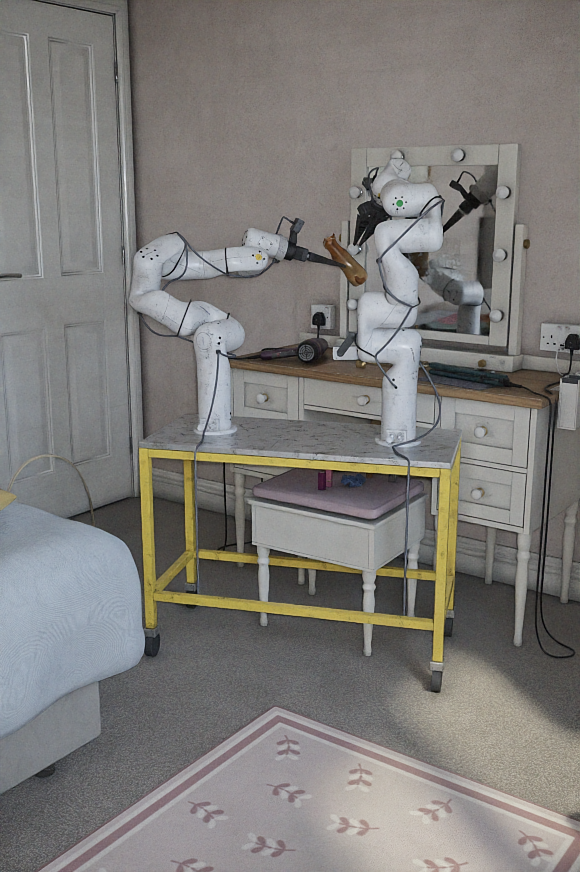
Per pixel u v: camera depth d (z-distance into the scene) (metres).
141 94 3.893
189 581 3.108
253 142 3.616
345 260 3.061
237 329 2.754
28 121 3.556
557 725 2.448
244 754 2.311
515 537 3.299
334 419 3.316
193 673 2.711
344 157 3.399
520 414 2.707
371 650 2.818
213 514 4.054
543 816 2.082
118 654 2.131
